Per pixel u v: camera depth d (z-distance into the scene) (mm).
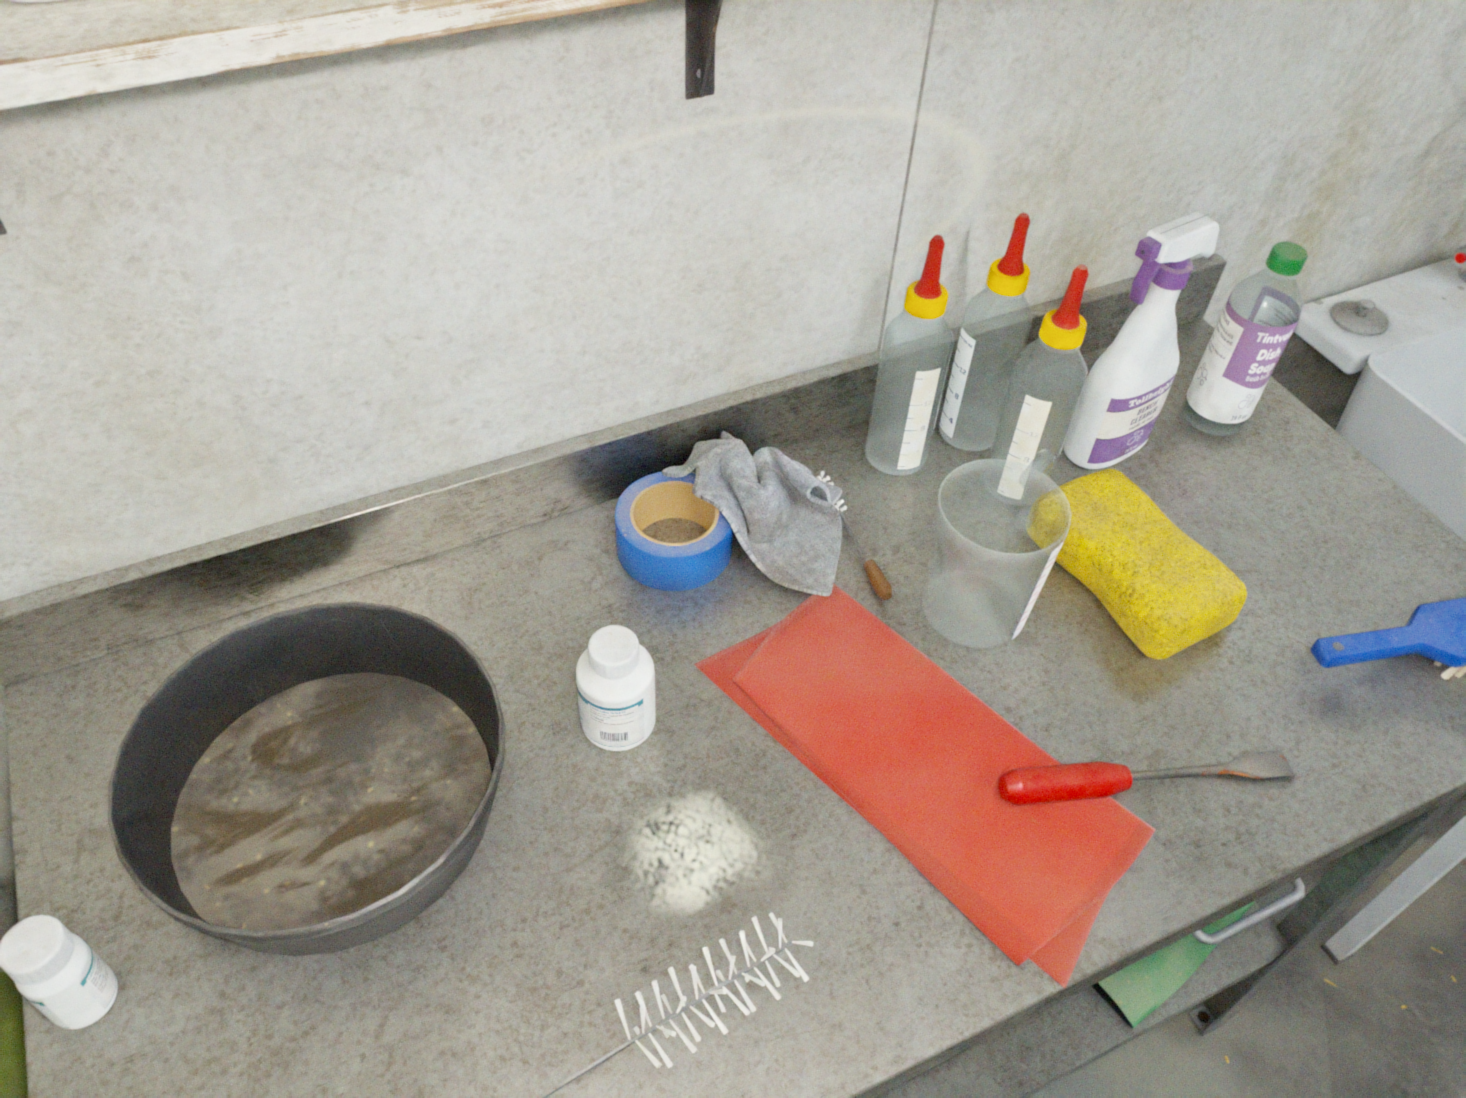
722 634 1012
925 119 990
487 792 811
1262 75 1137
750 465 1050
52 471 862
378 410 954
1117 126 1098
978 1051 1378
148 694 951
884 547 1087
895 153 1002
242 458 929
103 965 770
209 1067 758
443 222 858
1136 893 861
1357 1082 1635
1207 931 1469
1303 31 1118
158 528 941
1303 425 1223
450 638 906
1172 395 1249
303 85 745
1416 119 1300
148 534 941
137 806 829
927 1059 778
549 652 992
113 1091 747
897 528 1104
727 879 858
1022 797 885
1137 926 844
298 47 518
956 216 1089
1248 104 1158
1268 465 1180
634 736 914
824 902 849
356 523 993
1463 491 1296
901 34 918
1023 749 939
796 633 1010
